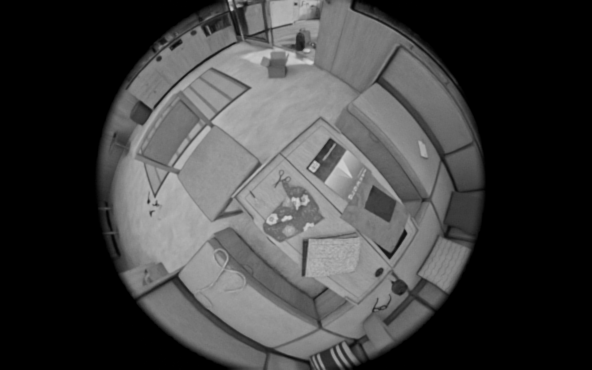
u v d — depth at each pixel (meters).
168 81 1.148
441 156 0.732
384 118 0.712
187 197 1.086
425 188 0.642
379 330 0.314
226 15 0.772
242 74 1.320
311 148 0.594
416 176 0.664
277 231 0.541
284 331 0.502
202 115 0.568
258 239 1.033
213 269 0.580
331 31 0.714
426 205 0.639
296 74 1.298
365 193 0.559
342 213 0.548
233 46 1.509
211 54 1.367
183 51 0.904
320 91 1.249
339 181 0.565
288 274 0.982
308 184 0.571
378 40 0.509
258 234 1.039
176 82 1.332
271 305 0.547
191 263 0.581
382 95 0.749
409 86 0.561
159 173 1.125
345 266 0.483
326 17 0.562
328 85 1.267
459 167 0.501
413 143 0.685
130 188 1.106
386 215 0.538
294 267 0.993
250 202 0.561
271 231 0.537
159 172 1.126
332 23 0.607
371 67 0.835
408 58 0.380
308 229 0.543
